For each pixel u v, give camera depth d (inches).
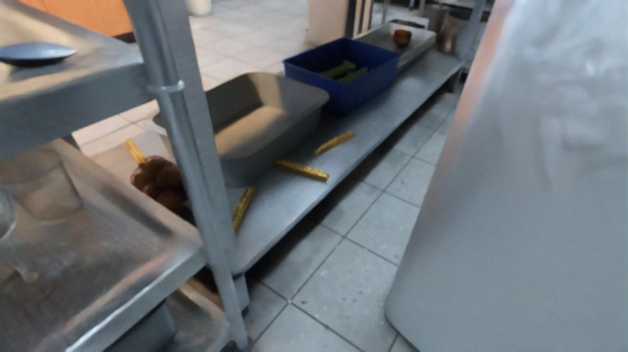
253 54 93.38
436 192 22.46
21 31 13.28
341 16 91.39
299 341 34.43
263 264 41.23
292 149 45.54
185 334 25.42
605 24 12.42
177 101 12.09
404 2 152.68
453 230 22.55
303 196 38.62
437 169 22.12
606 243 15.96
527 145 16.45
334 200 50.68
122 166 40.67
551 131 15.38
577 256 17.24
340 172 42.40
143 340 22.07
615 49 12.52
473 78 17.51
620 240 15.48
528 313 21.22
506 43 15.20
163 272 17.15
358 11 87.09
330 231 45.95
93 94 10.54
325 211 48.80
